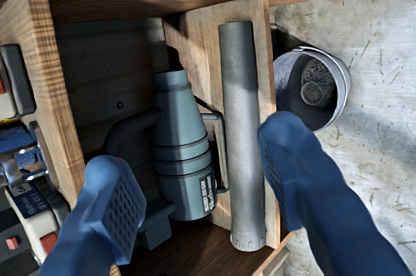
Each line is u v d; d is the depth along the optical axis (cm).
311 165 9.5
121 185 11.8
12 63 25.3
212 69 60.1
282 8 107.2
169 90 53.3
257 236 58.5
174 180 56.7
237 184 55.5
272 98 53.4
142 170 71.1
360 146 103.6
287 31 109.1
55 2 30.9
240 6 50.6
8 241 28.0
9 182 26.2
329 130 110.5
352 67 96.7
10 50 25.1
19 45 26.2
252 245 58.7
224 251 65.8
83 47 55.2
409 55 82.7
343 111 104.2
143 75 67.5
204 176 58.3
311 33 102.9
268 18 49.3
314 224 7.6
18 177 26.7
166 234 58.0
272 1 58.4
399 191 97.7
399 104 89.4
